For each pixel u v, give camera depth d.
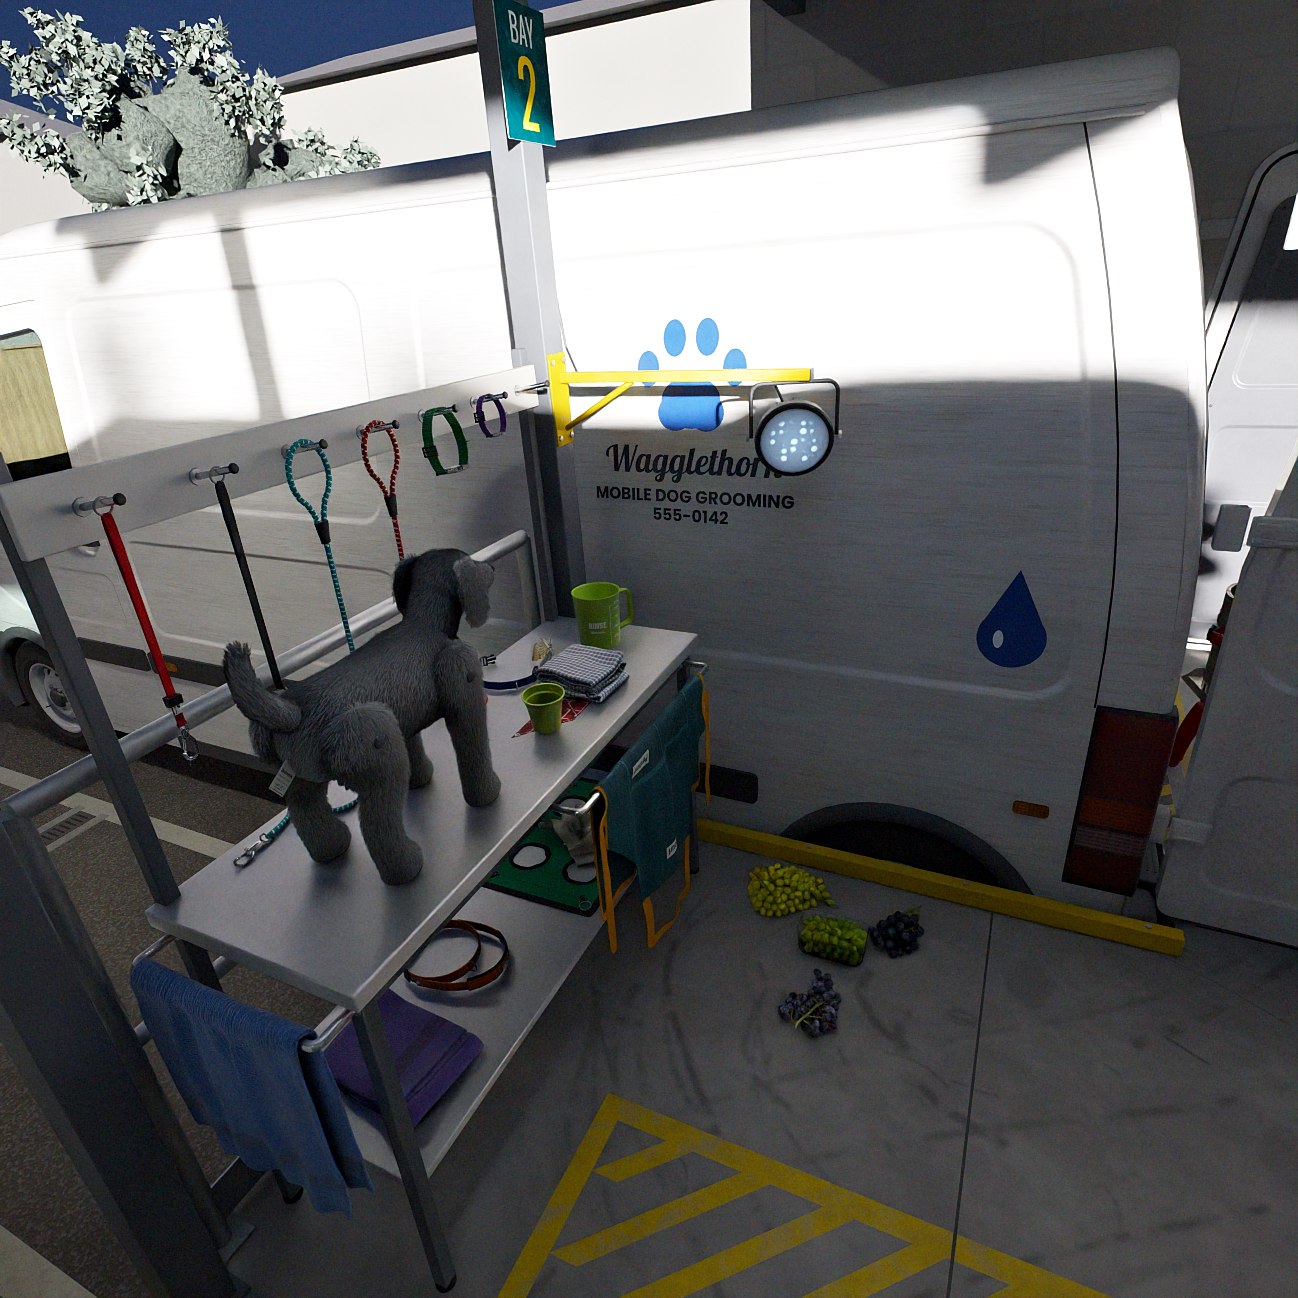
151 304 2.954
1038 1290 1.434
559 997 2.088
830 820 2.452
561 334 2.281
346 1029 1.630
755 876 2.376
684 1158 1.688
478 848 1.403
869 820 2.394
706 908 2.344
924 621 2.102
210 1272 1.443
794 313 1.992
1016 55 3.185
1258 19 2.861
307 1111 1.195
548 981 1.759
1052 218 1.699
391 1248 1.567
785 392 2.059
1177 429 1.715
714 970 2.135
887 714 2.247
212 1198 1.542
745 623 2.336
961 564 2.001
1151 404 1.721
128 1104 1.255
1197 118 3.036
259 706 1.121
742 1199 1.607
